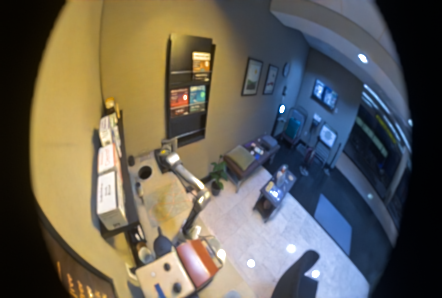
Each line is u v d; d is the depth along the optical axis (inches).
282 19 64.31
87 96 15.85
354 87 89.02
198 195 22.15
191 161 76.56
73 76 8.46
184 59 46.15
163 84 45.87
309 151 133.61
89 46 13.63
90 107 17.93
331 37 42.08
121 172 20.69
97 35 18.05
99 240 10.35
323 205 95.17
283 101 130.85
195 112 58.84
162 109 50.43
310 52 127.95
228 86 69.52
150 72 40.05
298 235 74.24
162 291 12.67
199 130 69.25
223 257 31.63
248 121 99.14
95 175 16.69
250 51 67.41
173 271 15.58
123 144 25.94
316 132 149.44
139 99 41.56
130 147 46.49
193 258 17.87
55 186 3.67
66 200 5.24
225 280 26.89
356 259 45.84
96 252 8.08
